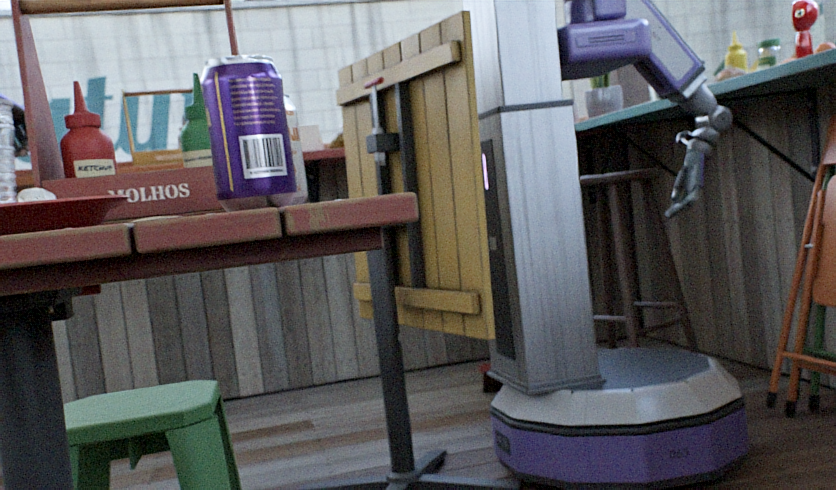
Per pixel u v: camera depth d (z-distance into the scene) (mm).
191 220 614
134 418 1381
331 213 634
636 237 3950
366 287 2415
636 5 2189
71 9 1152
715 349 3433
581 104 9260
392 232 2258
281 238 685
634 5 2188
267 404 3486
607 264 3082
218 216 618
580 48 2072
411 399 3273
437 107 2002
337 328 3716
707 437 2006
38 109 1145
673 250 3641
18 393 900
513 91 2059
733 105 3046
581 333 2104
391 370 2165
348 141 2472
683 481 2005
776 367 2575
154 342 3565
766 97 2859
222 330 3618
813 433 2407
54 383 923
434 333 3806
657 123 3579
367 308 2475
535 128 2052
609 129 3574
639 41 2108
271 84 723
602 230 3054
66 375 3506
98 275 659
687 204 2259
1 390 901
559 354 2093
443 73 1966
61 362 3499
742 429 2104
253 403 3535
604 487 2011
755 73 2297
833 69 2171
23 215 697
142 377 3563
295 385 3691
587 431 1998
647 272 3891
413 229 2124
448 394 3285
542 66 2073
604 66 2209
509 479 2267
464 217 1945
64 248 598
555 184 2071
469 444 2611
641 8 2193
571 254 2089
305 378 3699
